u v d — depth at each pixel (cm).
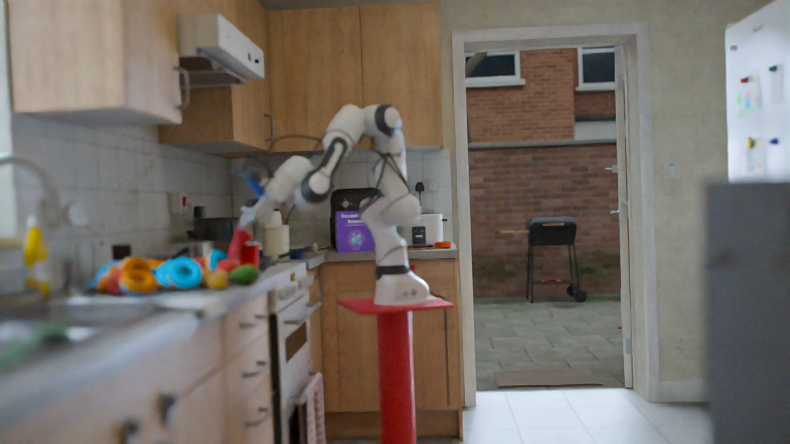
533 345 546.6
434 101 355.0
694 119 379.4
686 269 381.7
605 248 823.2
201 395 166.5
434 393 332.7
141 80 201.9
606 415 364.2
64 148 219.0
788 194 88.9
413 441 255.1
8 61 192.6
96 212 238.1
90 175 234.9
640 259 388.1
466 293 387.5
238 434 195.2
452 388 332.1
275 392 242.9
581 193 822.8
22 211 195.6
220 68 257.5
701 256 381.1
